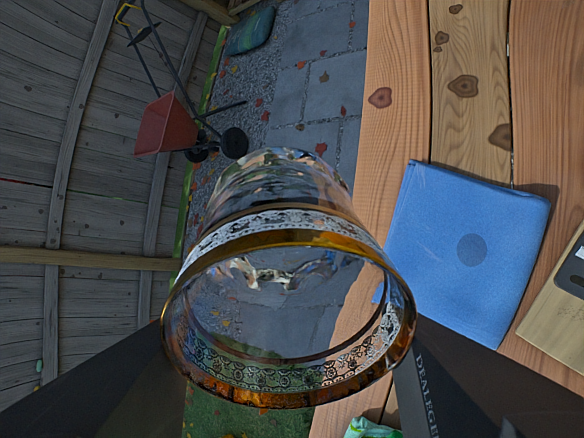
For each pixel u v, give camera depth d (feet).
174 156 7.241
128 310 6.581
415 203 1.086
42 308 4.943
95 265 5.658
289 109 5.564
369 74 1.295
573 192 0.732
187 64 6.960
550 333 0.707
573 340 0.672
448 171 1.031
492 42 0.921
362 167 1.279
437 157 1.067
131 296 6.637
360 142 1.297
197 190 7.281
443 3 1.058
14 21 4.229
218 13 6.842
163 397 0.244
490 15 0.928
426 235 1.050
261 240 0.219
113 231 6.211
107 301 6.150
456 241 0.975
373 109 1.268
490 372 0.191
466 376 0.193
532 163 0.823
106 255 5.863
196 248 0.272
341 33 4.954
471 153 0.979
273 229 0.233
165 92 6.769
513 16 0.877
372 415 1.088
